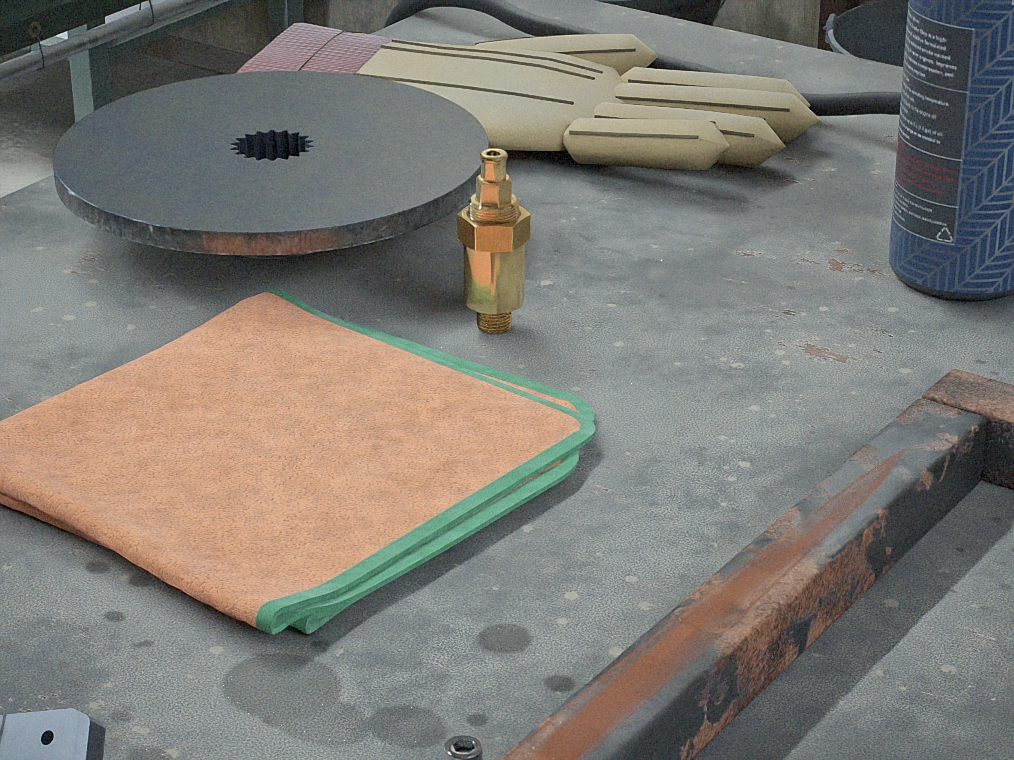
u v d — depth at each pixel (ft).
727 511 2.452
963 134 2.790
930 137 2.815
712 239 3.067
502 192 2.735
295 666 2.201
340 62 3.428
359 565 2.309
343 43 3.487
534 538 2.404
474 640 2.239
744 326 2.839
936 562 2.363
